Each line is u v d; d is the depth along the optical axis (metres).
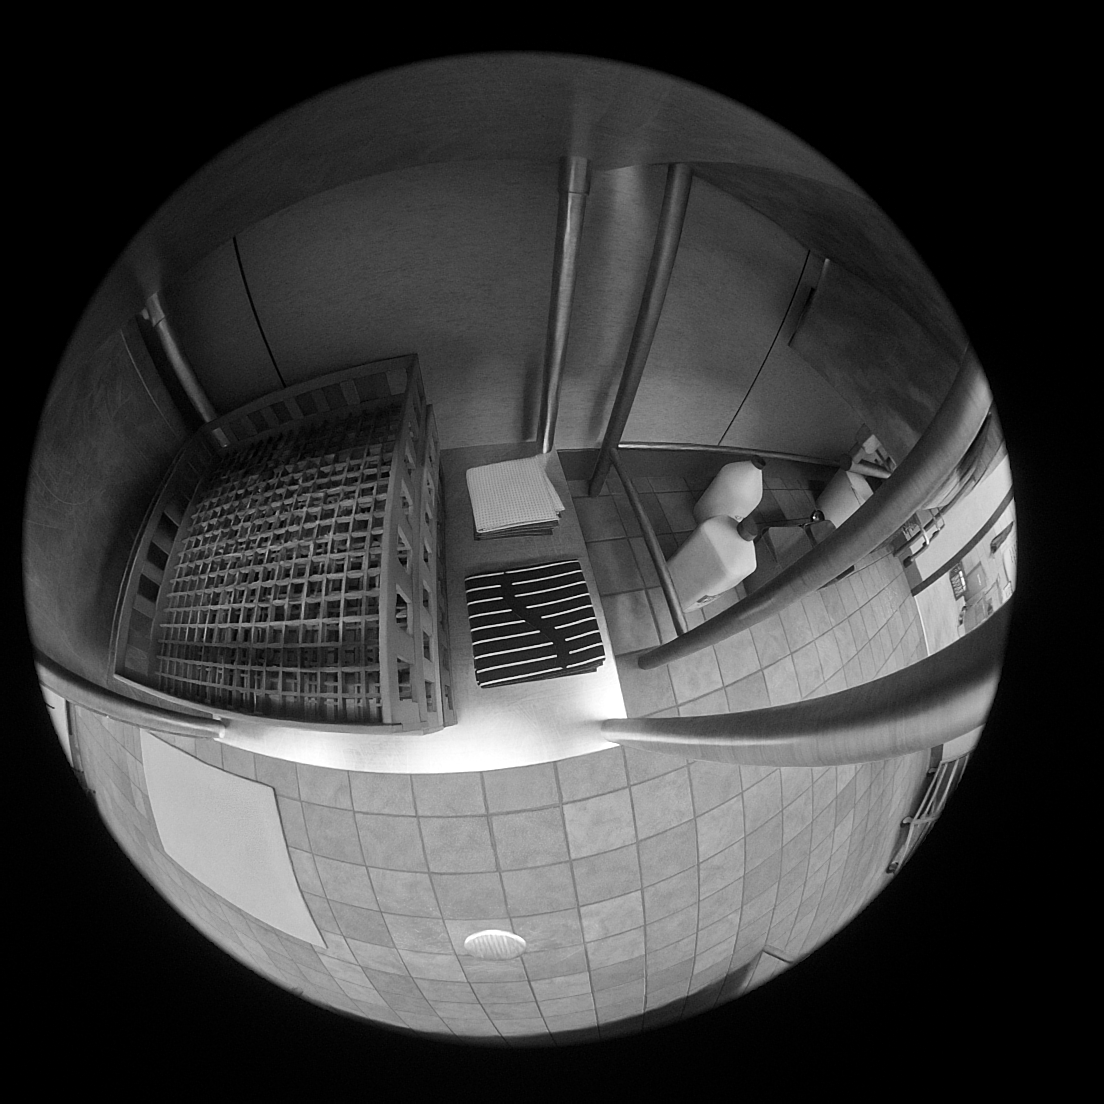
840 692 0.080
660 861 0.402
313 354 0.447
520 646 0.458
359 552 0.324
